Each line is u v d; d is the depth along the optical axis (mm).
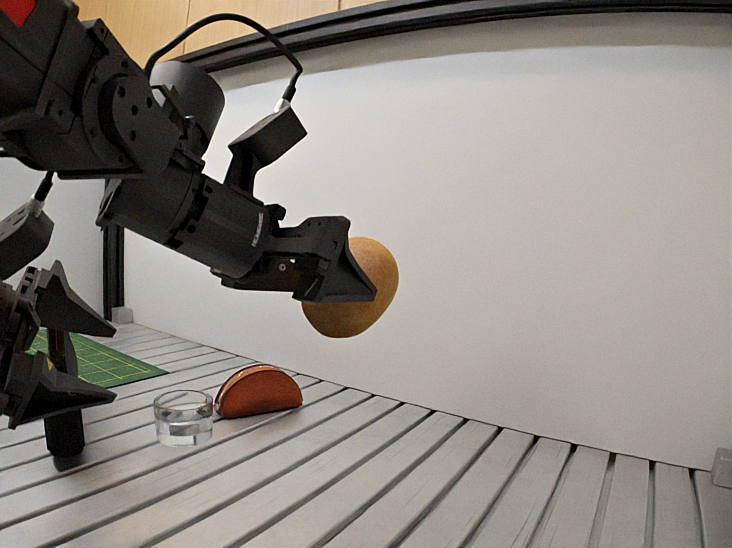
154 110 238
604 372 564
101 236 1096
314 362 814
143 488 428
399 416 668
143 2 1206
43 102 174
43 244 289
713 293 487
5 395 270
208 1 1041
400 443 581
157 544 349
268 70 819
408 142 685
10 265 282
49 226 307
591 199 557
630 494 458
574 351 584
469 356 662
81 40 189
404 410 692
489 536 394
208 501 422
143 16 1206
